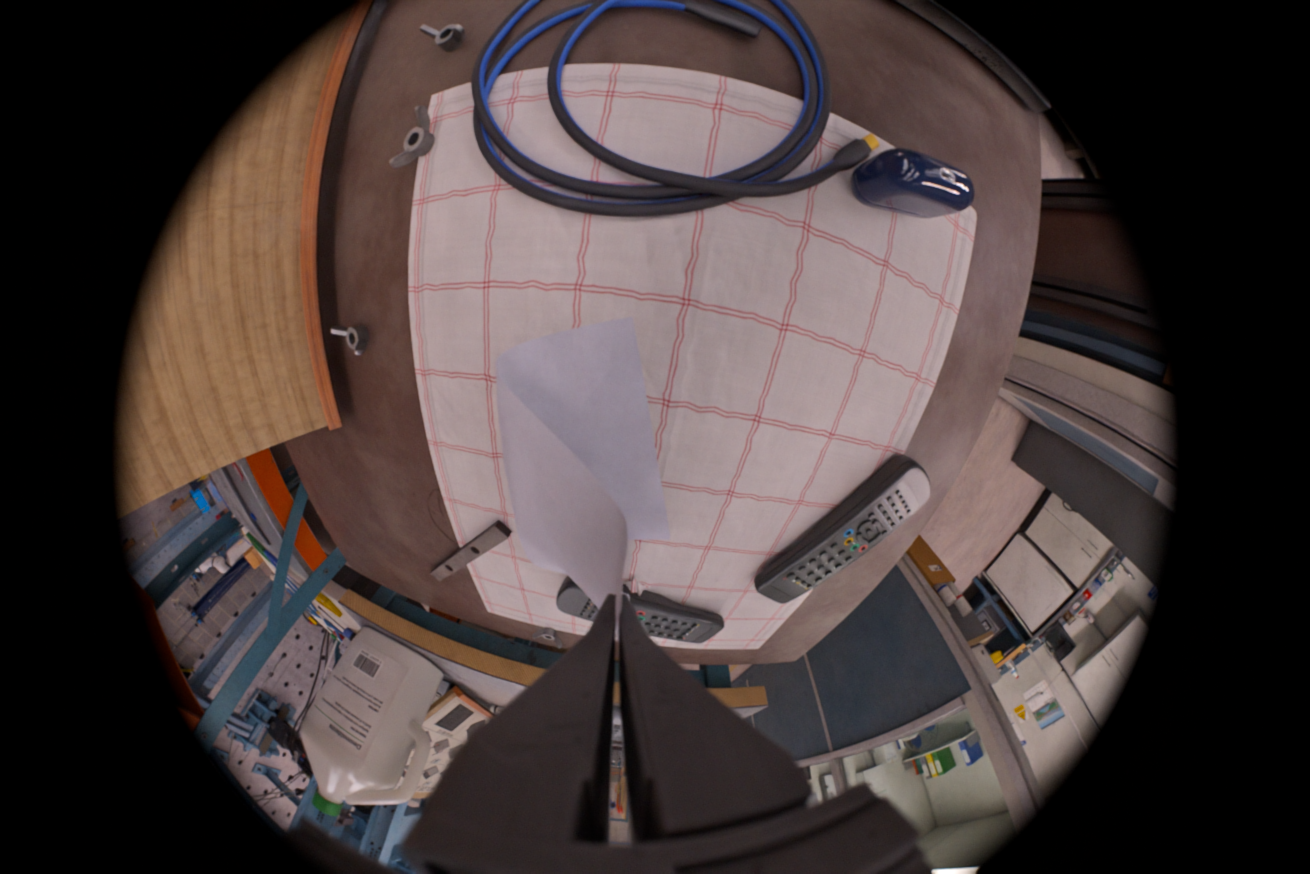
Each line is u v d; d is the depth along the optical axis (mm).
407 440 172
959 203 51
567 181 92
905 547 202
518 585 244
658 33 51
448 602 290
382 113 58
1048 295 286
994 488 1076
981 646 657
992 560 1473
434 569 240
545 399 150
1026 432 853
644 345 136
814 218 98
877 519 158
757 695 295
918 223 86
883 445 153
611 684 60
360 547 262
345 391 154
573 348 137
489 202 100
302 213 65
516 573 234
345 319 127
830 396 141
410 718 212
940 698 522
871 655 979
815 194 91
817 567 183
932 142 57
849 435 151
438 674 296
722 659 311
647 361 139
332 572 291
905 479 141
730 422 153
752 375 139
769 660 317
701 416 152
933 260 94
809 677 1360
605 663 51
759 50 52
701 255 113
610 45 56
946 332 112
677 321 129
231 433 74
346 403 159
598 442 162
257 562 1023
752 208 100
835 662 1203
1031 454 809
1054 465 639
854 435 151
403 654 263
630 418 154
